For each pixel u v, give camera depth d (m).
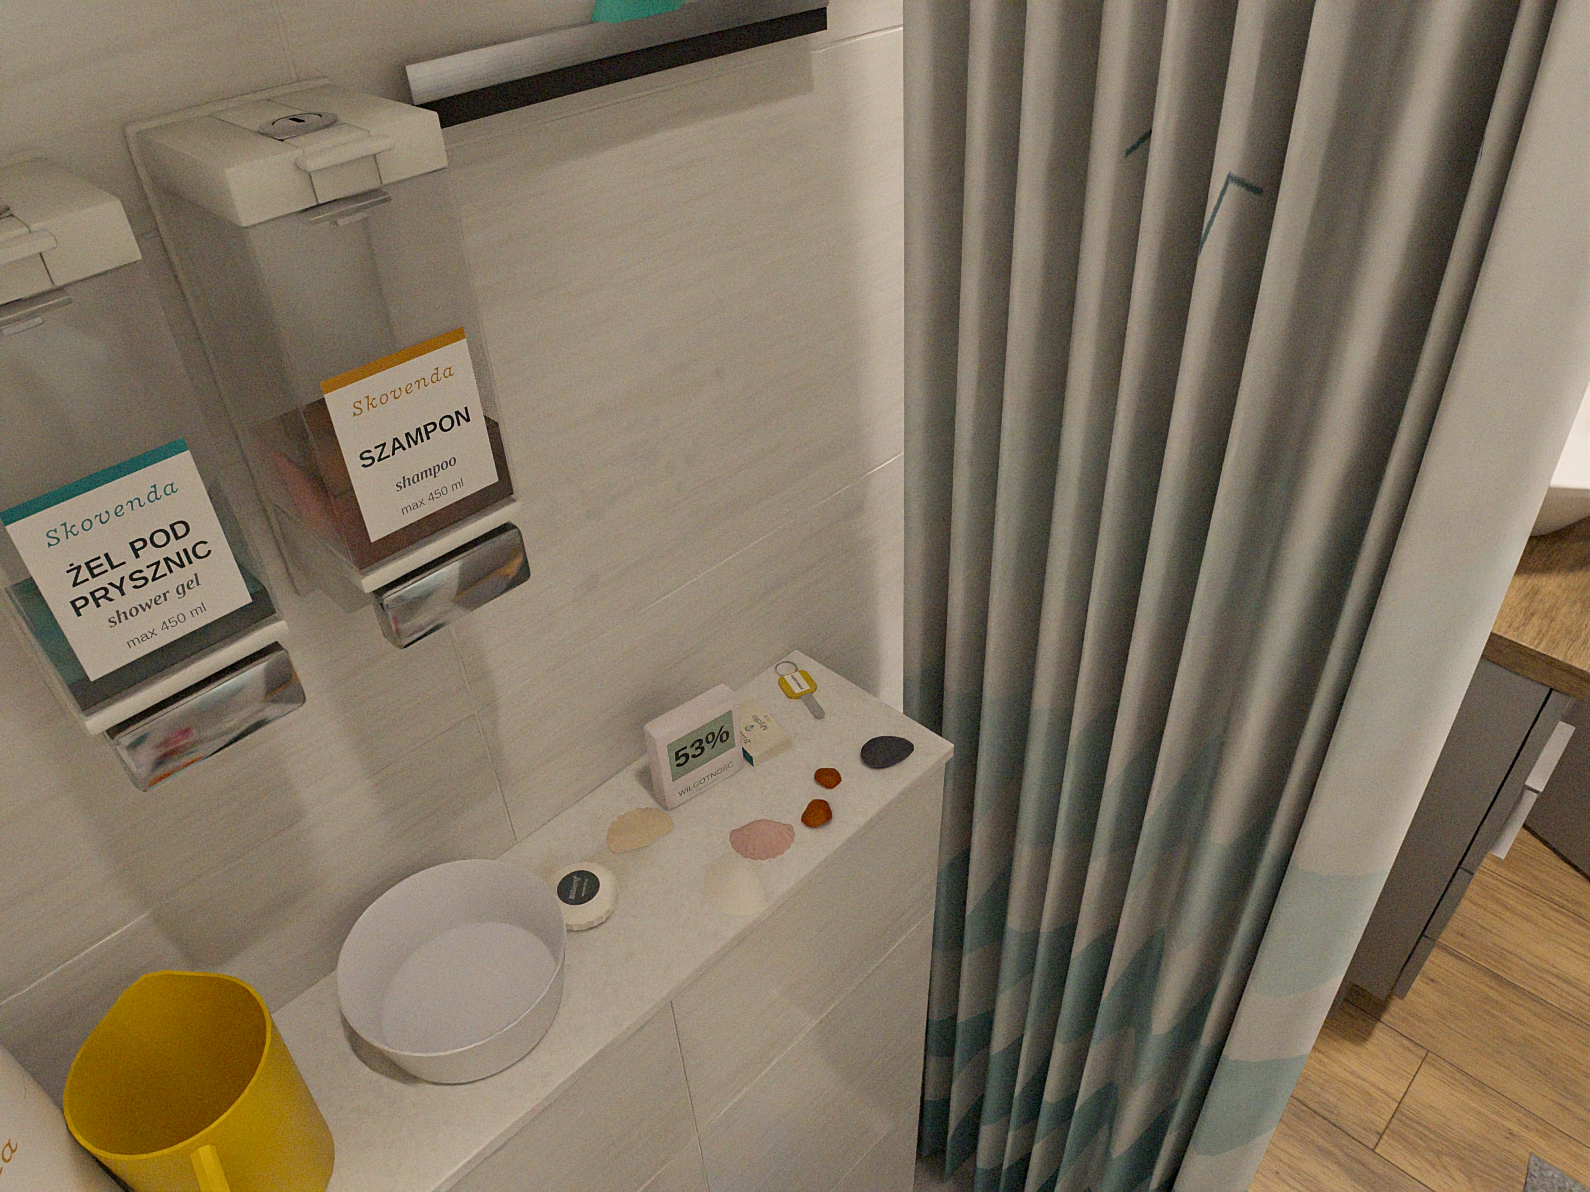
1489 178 0.431
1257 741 0.677
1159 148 0.523
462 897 0.642
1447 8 0.412
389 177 0.374
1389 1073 1.516
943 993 1.151
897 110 0.681
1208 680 0.715
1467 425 0.482
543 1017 0.578
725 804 0.726
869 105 0.661
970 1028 1.157
